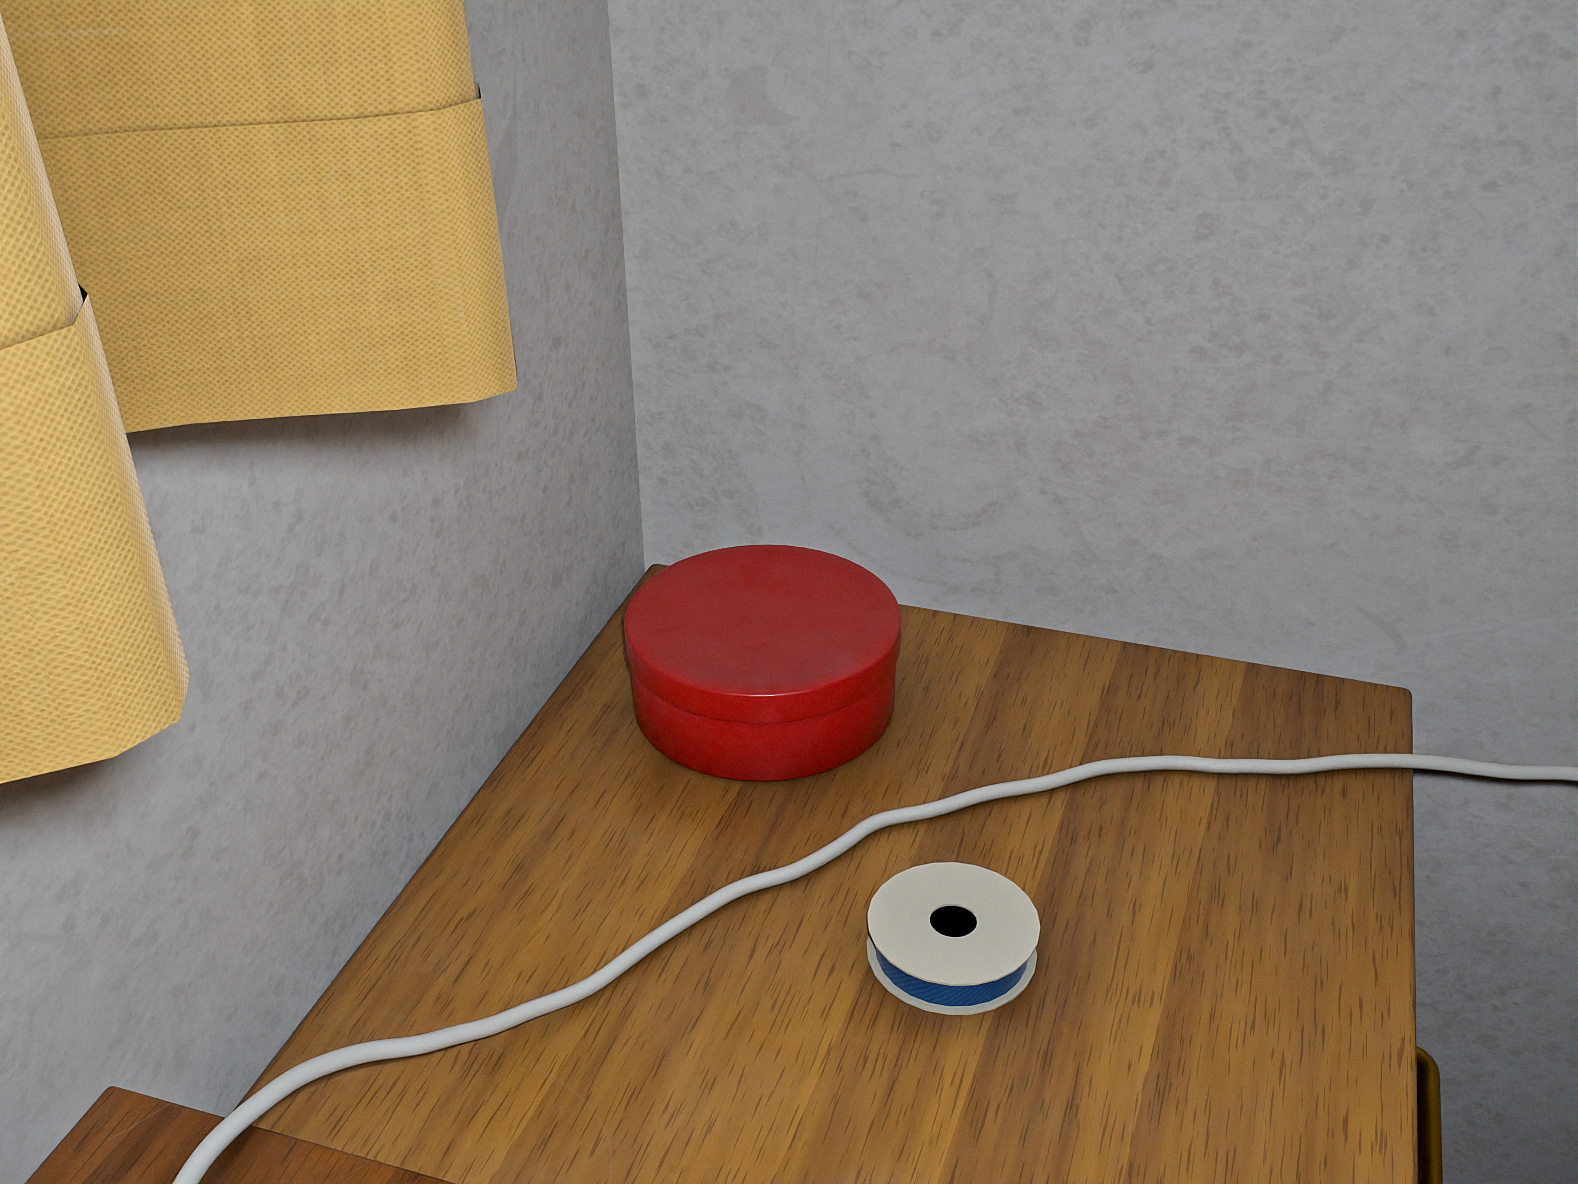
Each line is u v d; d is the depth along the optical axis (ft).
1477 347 2.285
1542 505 2.375
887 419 2.640
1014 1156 1.730
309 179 0.948
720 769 2.264
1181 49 2.199
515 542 2.412
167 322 0.974
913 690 2.463
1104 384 2.490
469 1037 1.789
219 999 1.851
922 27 2.292
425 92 0.946
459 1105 1.791
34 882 1.520
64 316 0.674
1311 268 2.299
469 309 1.019
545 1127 1.765
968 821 2.201
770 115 2.430
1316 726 2.381
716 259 2.585
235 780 1.811
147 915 1.696
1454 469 2.388
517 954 1.989
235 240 0.958
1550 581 2.433
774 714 2.195
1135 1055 1.848
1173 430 2.494
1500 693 2.556
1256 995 1.926
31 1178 1.478
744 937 2.013
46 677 0.727
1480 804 2.673
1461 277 2.242
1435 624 2.528
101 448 0.701
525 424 2.380
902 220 2.452
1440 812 2.705
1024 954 1.913
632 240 2.614
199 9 0.892
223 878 1.819
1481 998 2.881
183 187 0.936
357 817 2.089
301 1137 1.755
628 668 2.516
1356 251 2.267
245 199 0.947
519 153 2.223
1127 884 2.092
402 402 1.031
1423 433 2.374
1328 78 2.160
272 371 1.003
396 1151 1.738
